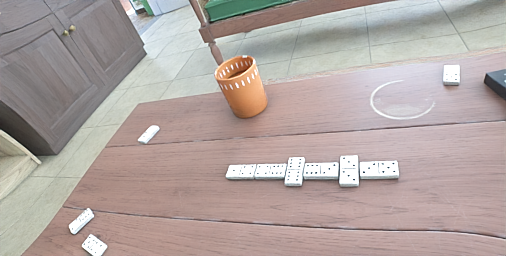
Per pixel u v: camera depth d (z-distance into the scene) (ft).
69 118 5.711
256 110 1.828
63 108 5.609
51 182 4.845
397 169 1.199
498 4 4.285
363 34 4.948
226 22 4.780
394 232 1.040
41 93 5.187
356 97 1.661
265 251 1.161
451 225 0.983
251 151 1.621
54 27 5.481
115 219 1.583
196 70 6.157
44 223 4.060
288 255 1.117
